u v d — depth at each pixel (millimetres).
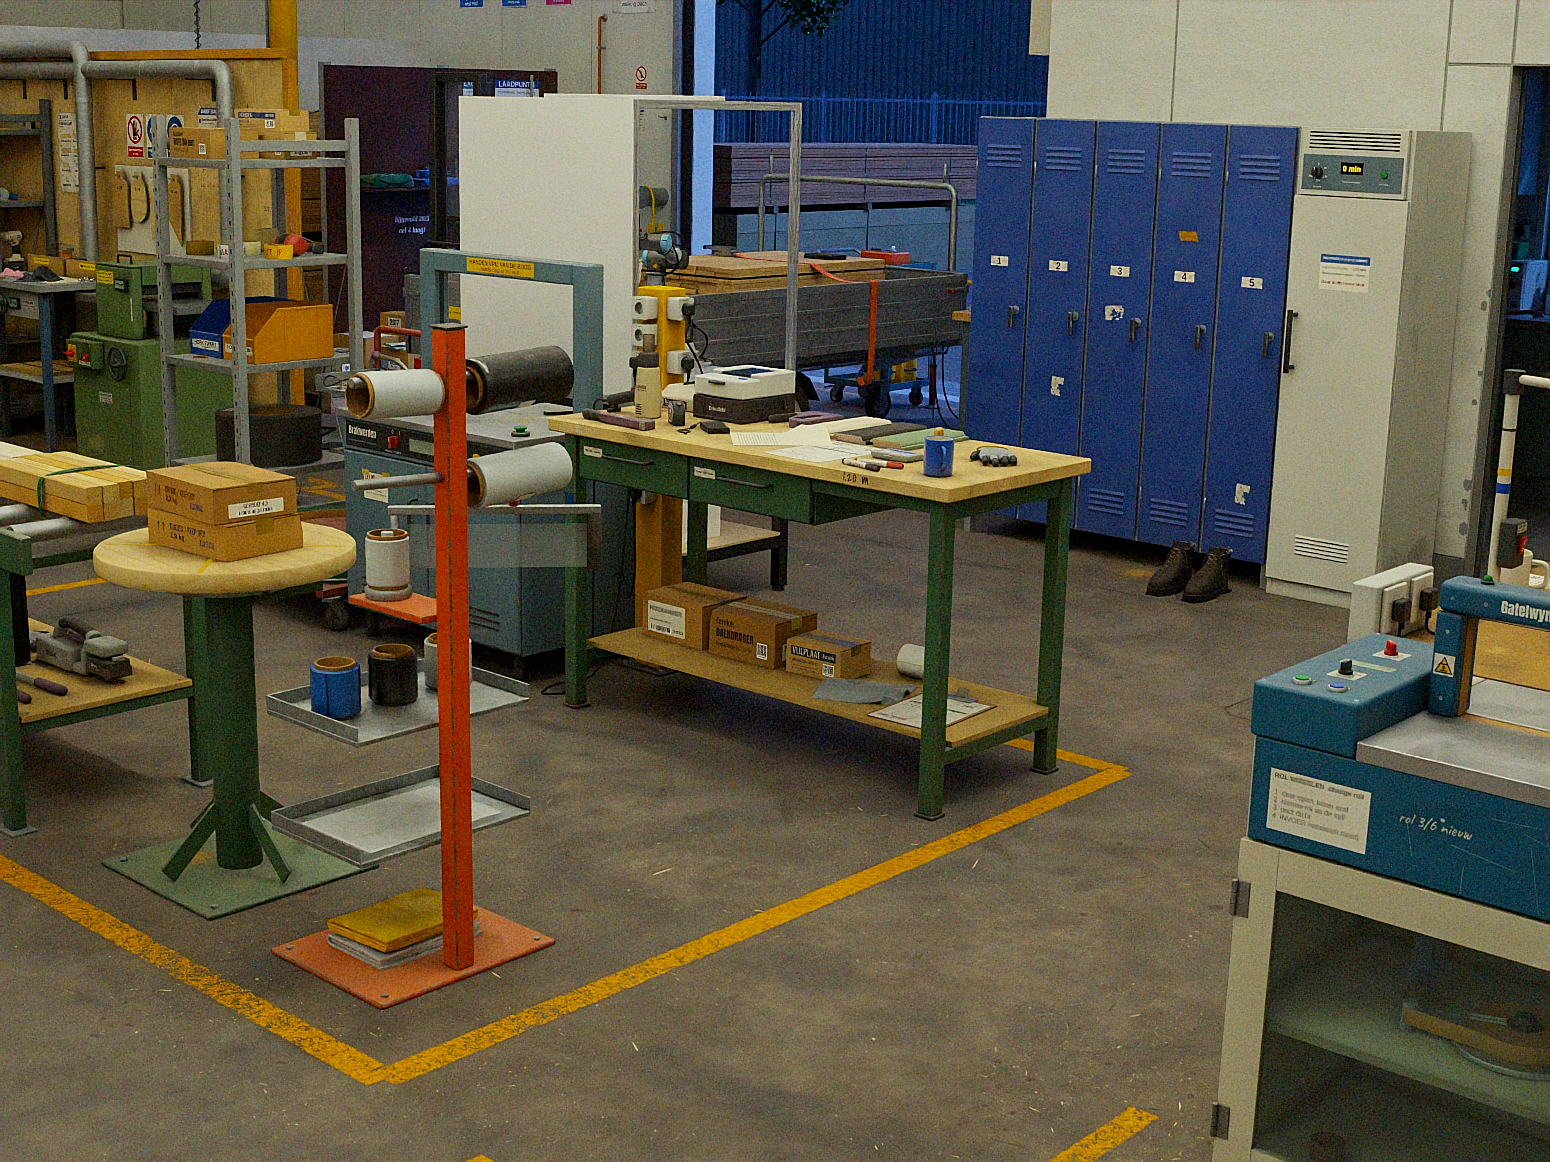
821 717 6112
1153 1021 4107
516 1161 3508
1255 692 3137
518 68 15006
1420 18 7564
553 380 4118
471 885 4233
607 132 6755
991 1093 3792
